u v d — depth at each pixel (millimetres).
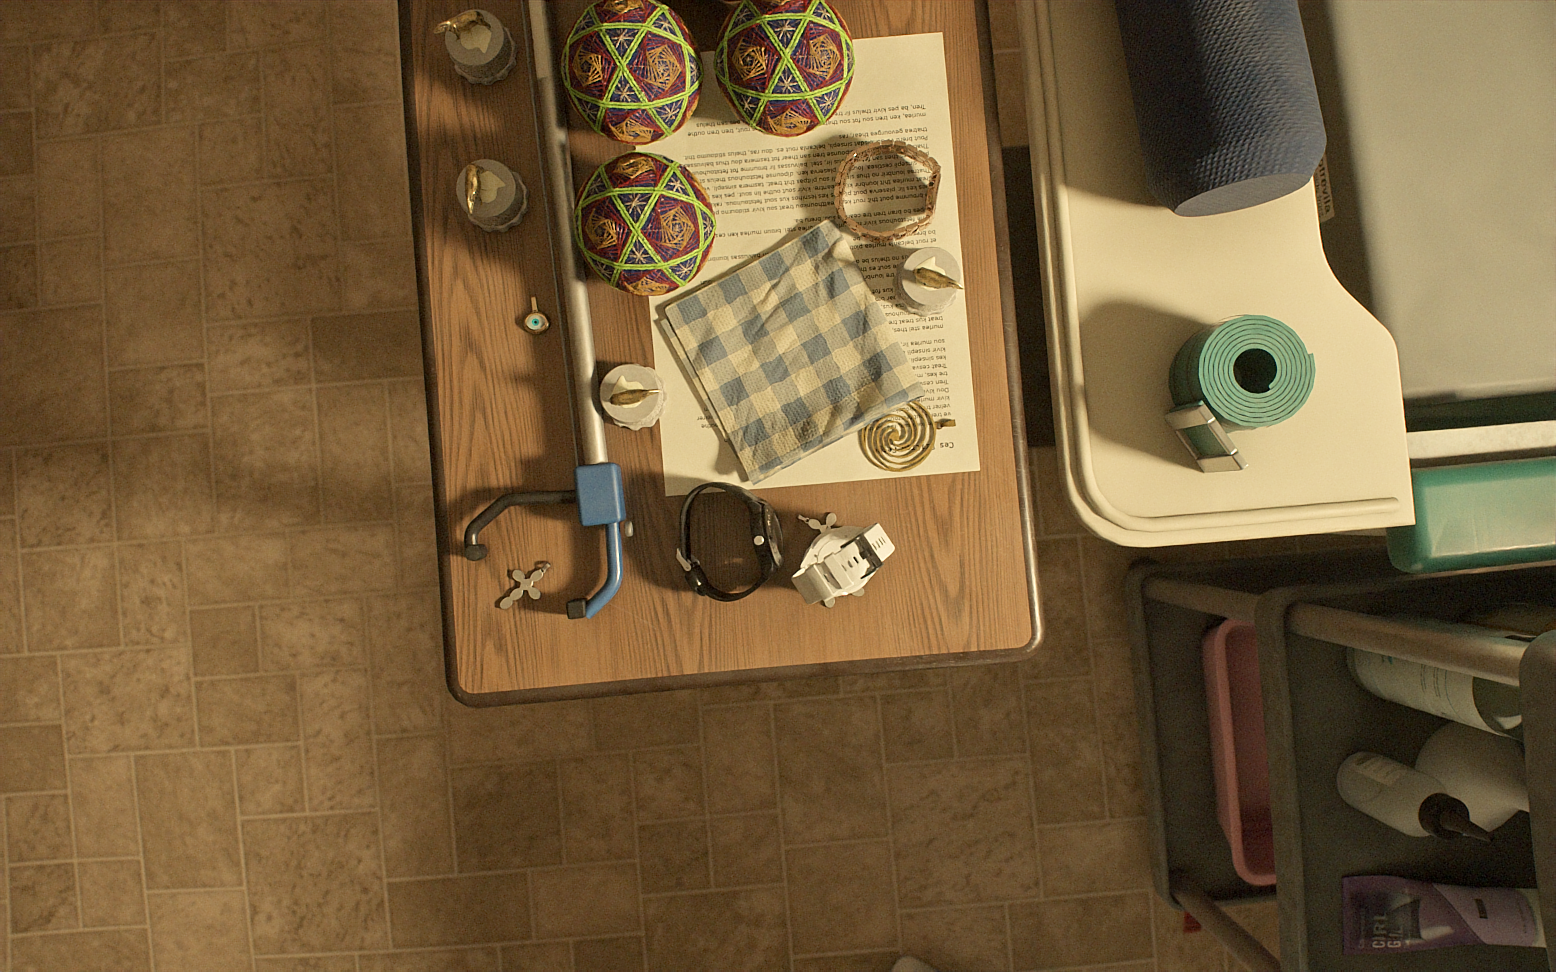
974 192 651
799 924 1370
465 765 1380
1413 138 813
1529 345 822
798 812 1376
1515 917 839
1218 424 607
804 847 1374
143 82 1417
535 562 643
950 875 1372
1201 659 1242
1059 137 666
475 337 649
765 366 643
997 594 641
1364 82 808
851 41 600
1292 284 665
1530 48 840
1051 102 666
